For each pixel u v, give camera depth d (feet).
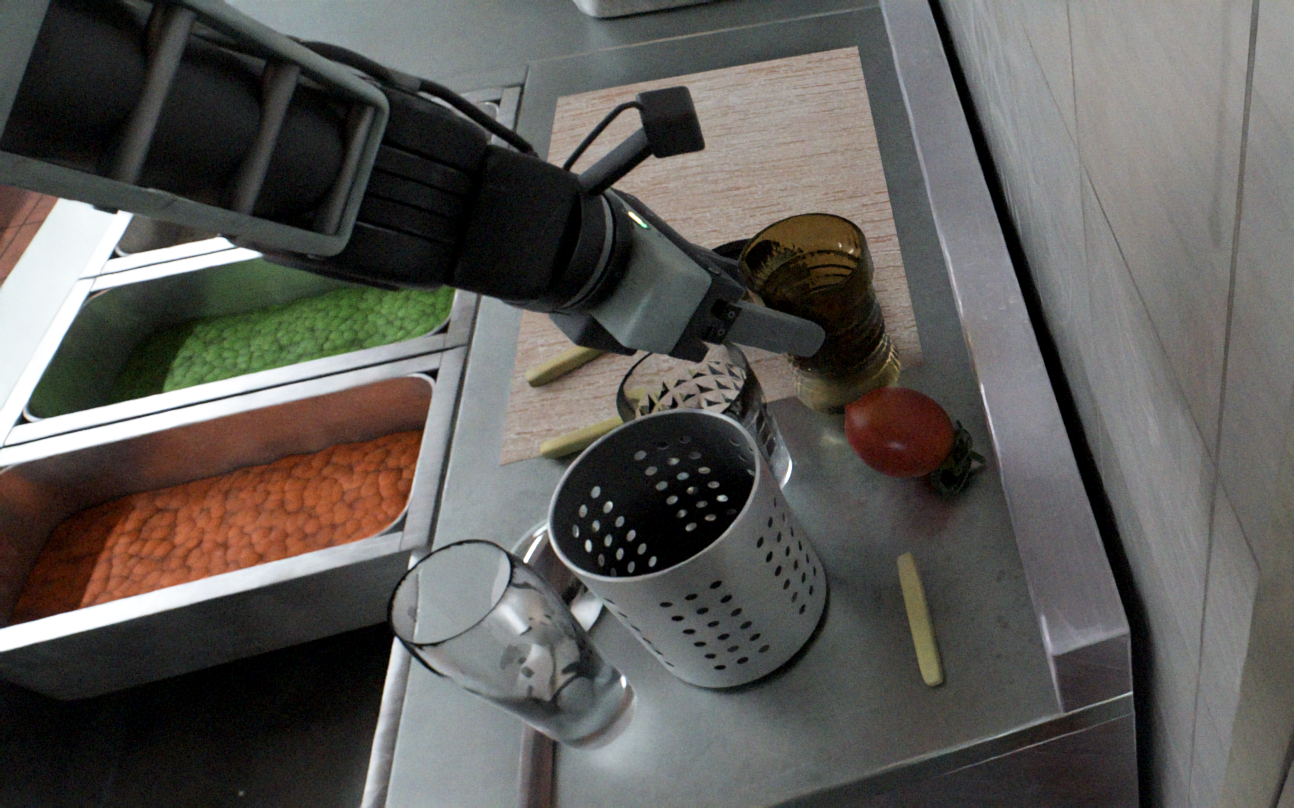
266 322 2.499
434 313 2.509
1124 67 0.845
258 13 3.277
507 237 1.333
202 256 2.446
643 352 2.249
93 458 2.065
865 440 1.858
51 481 2.065
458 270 1.302
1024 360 1.903
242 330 2.483
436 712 1.684
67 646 1.843
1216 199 0.677
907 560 1.858
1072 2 0.995
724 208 2.593
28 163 0.669
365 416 2.225
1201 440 0.899
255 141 0.920
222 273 2.443
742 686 1.726
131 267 2.418
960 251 2.110
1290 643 0.667
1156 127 0.788
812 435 2.099
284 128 0.959
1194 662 1.237
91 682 1.949
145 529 2.096
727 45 3.140
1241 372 0.719
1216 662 1.090
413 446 2.249
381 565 1.968
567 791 1.600
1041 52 1.265
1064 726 1.741
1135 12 0.767
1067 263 1.504
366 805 1.580
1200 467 0.931
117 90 0.752
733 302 1.600
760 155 2.748
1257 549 0.796
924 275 2.433
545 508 1.967
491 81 2.996
